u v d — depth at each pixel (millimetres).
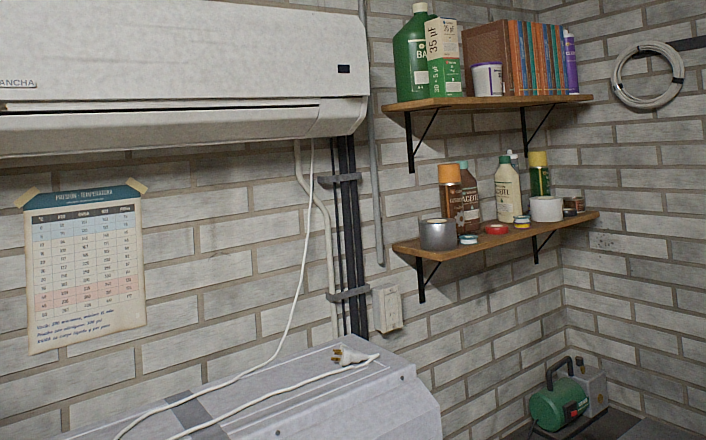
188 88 931
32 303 932
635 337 1672
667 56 1537
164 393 1049
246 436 789
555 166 1898
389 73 1484
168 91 910
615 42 1703
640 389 1663
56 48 811
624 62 1660
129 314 1024
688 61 1525
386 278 1408
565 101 1656
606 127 1735
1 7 775
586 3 1784
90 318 983
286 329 1118
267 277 1205
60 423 940
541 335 1775
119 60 864
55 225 964
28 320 925
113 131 884
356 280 1350
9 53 774
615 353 1728
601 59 1744
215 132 1009
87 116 841
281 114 1055
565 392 1598
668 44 1565
